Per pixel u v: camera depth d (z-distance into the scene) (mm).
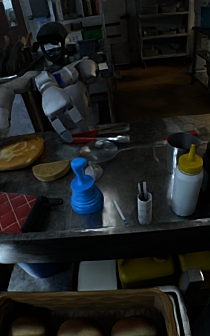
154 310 363
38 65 2312
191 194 503
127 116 2877
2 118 775
